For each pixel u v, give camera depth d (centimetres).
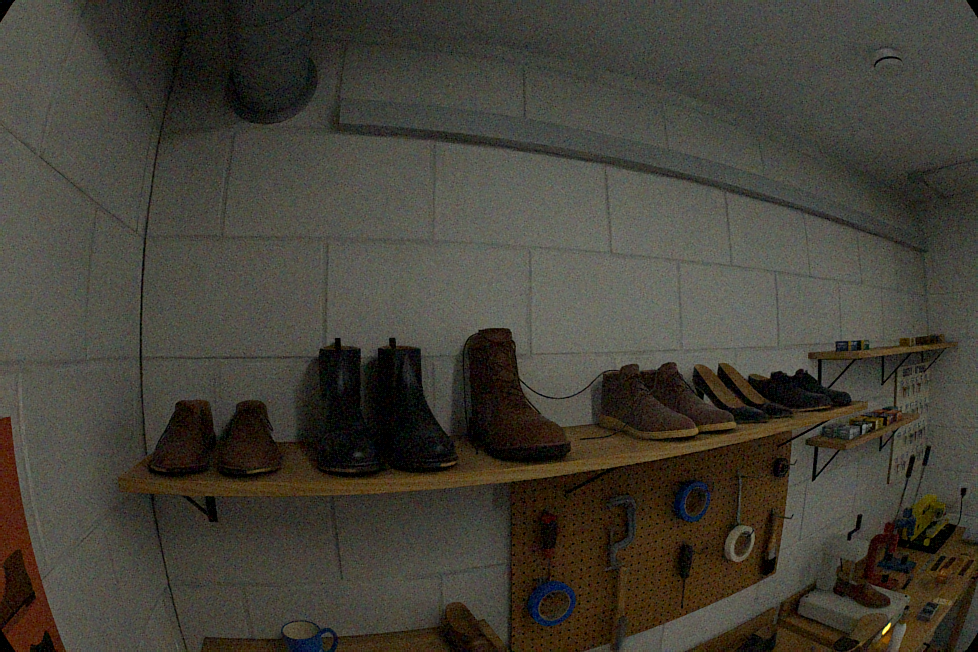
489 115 107.2
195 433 70.4
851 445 133.3
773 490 138.8
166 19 71.1
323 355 86.3
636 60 117.6
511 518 107.3
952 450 177.6
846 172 169.5
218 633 84.2
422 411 84.9
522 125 109.9
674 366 111.9
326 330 97.6
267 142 94.1
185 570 83.4
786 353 145.1
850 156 161.1
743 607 137.6
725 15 91.2
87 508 51.1
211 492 60.0
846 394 112.1
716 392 117.7
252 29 63.0
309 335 96.3
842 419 158.8
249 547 89.1
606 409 110.9
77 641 36.6
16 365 36.6
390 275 102.6
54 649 30.2
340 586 95.2
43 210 41.2
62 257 48.0
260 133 93.6
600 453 84.0
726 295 135.4
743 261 138.8
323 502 95.5
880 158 156.2
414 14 98.3
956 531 158.4
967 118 101.8
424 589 101.5
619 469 117.3
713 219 135.1
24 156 34.4
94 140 53.2
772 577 143.1
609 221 122.0
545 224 115.5
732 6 87.1
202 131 89.2
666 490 122.4
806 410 110.3
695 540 126.1
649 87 129.8
